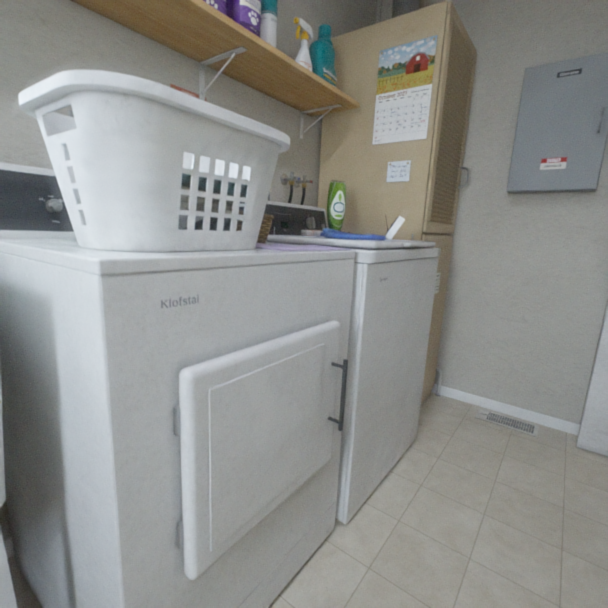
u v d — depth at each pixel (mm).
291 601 950
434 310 1952
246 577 816
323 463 956
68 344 547
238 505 694
